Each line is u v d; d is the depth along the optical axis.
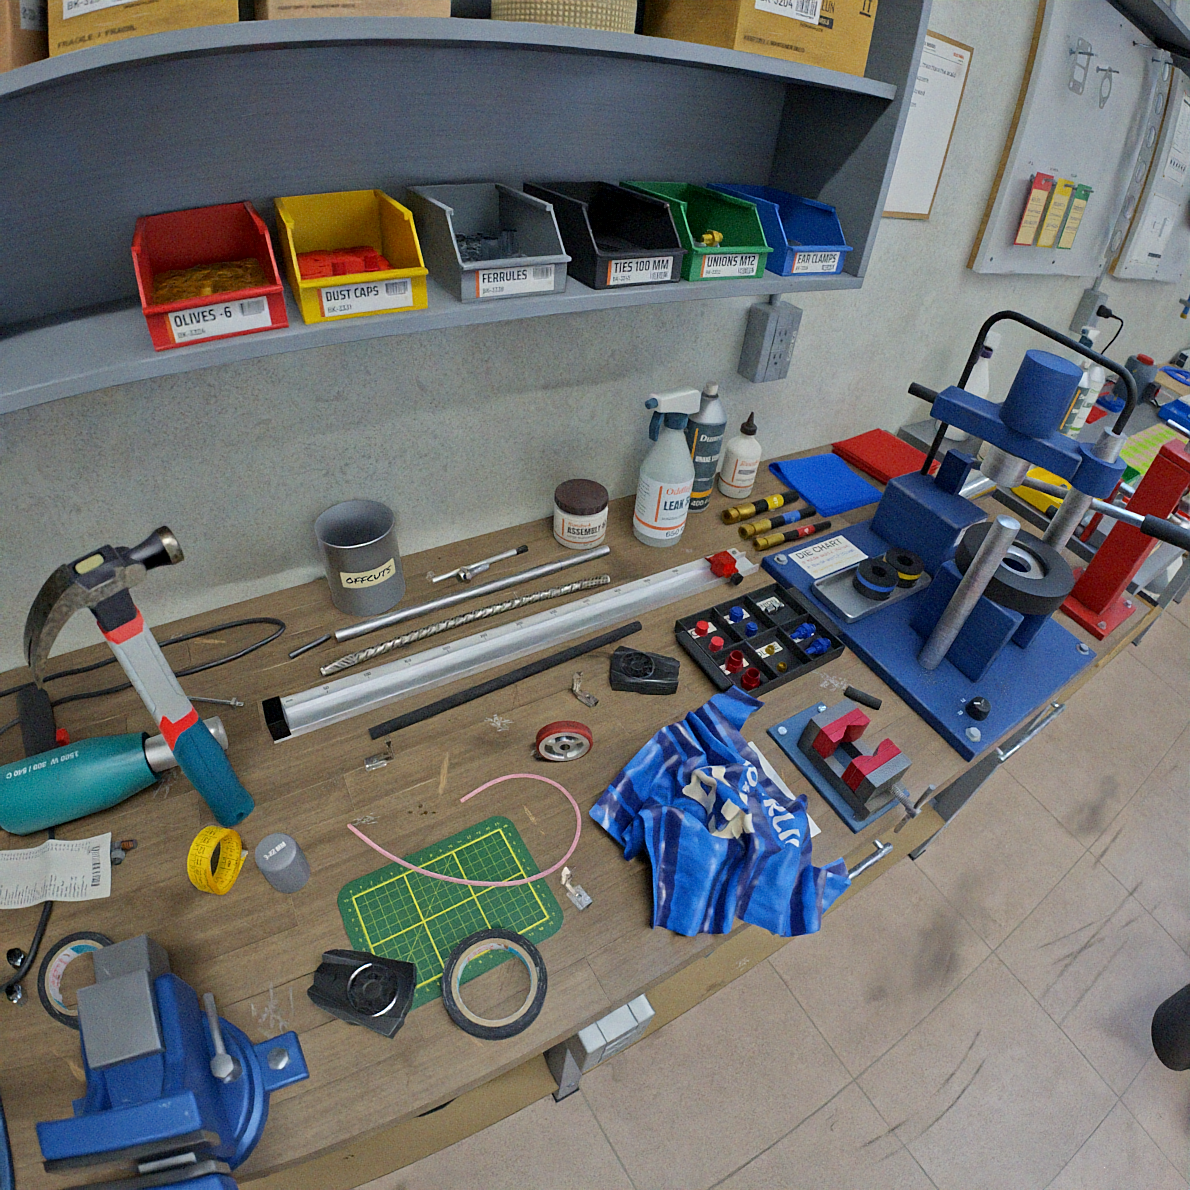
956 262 1.165
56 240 0.476
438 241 0.559
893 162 0.672
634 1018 0.551
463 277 0.535
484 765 0.670
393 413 0.788
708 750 0.668
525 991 0.504
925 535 0.935
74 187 0.459
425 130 0.592
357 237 0.609
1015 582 0.718
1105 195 1.229
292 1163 0.392
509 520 0.996
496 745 0.690
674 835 0.572
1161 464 0.778
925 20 0.566
